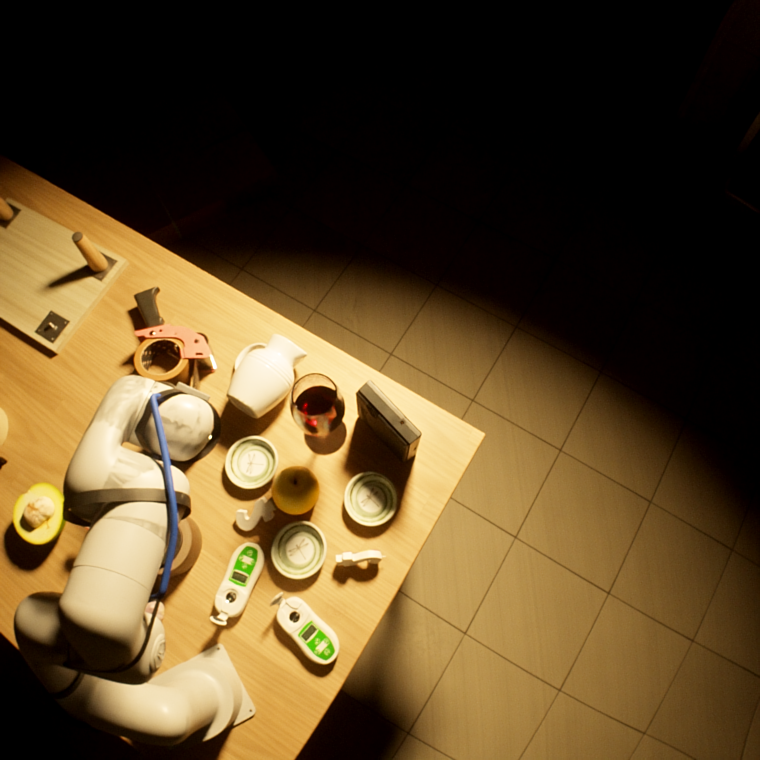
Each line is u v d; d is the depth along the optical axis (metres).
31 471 1.091
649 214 2.313
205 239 2.289
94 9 2.857
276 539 1.021
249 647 0.978
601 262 2.233
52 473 1.089
